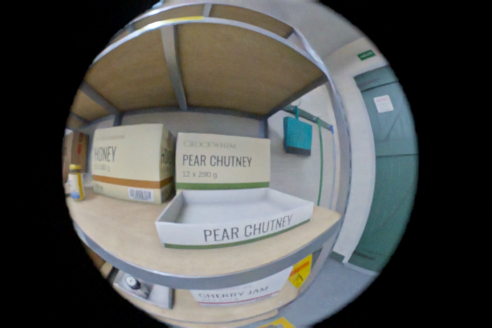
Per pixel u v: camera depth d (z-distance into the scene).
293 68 0.222
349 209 0.640
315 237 0.128
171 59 0.158
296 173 0.687
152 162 0.246
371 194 0.432
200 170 0.319
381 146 0.349
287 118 0.560
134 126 0.218
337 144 0.847
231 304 0.150
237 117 0.561
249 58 0.210
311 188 0.746
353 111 0.595
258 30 0.103
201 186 0.318
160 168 0.265
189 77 0.271
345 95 0.631
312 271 0.192
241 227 0.136
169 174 0.362
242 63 0.231
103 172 0.159
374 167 0.431
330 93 0.207
